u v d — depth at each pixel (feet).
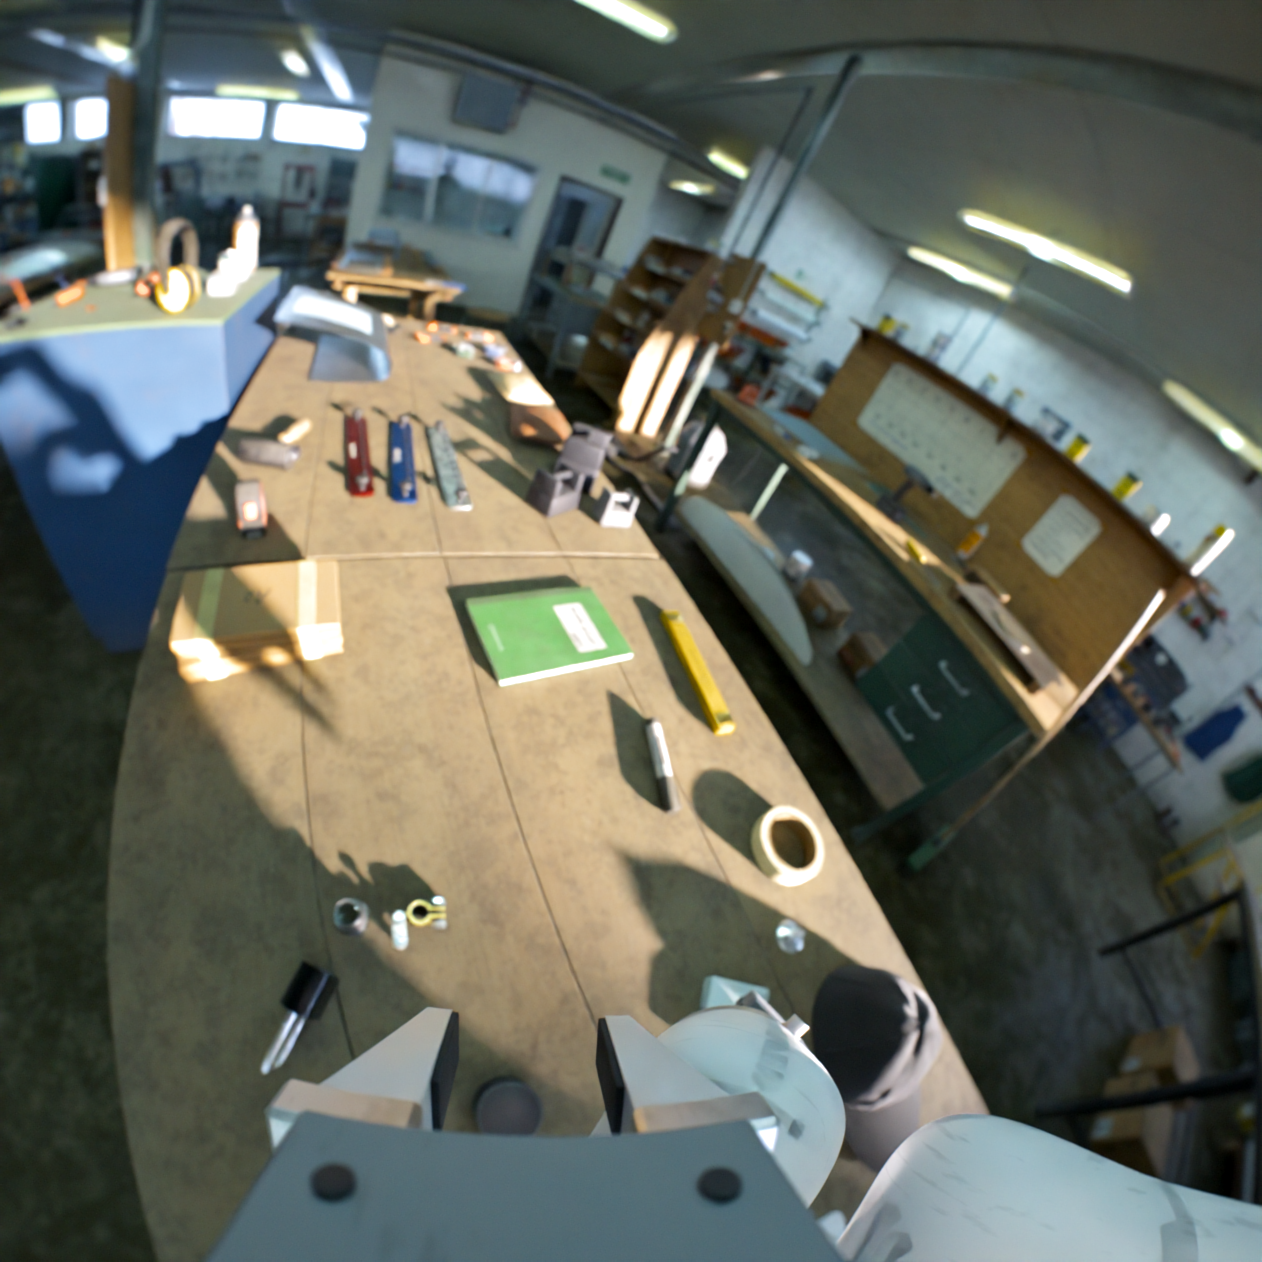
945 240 11.514
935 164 7.085
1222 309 3.955
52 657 2.945
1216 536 2.879
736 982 1.376
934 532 6.247
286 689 1.522
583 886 1.494
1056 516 4.714
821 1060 1.265
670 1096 0.251
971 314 14.749
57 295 1.719
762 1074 0.345
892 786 5.526
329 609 1.597
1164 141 2.158
